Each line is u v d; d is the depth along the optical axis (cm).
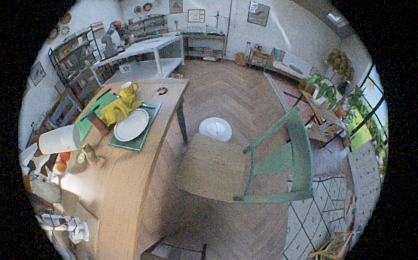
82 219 18.1
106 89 68.1
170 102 55.2
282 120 40.5
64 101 44.7
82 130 43.6
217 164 68.5
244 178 106.8
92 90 178.2
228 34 222.1
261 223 79.6
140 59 271.8
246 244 68.2
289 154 33.3
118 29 96.5
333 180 92.1
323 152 123.0
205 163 68.6
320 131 120.6
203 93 179.5
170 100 56.1
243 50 256.0
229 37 229.7
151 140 42.6
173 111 52.5
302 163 25.1
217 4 144.9
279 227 74.0
